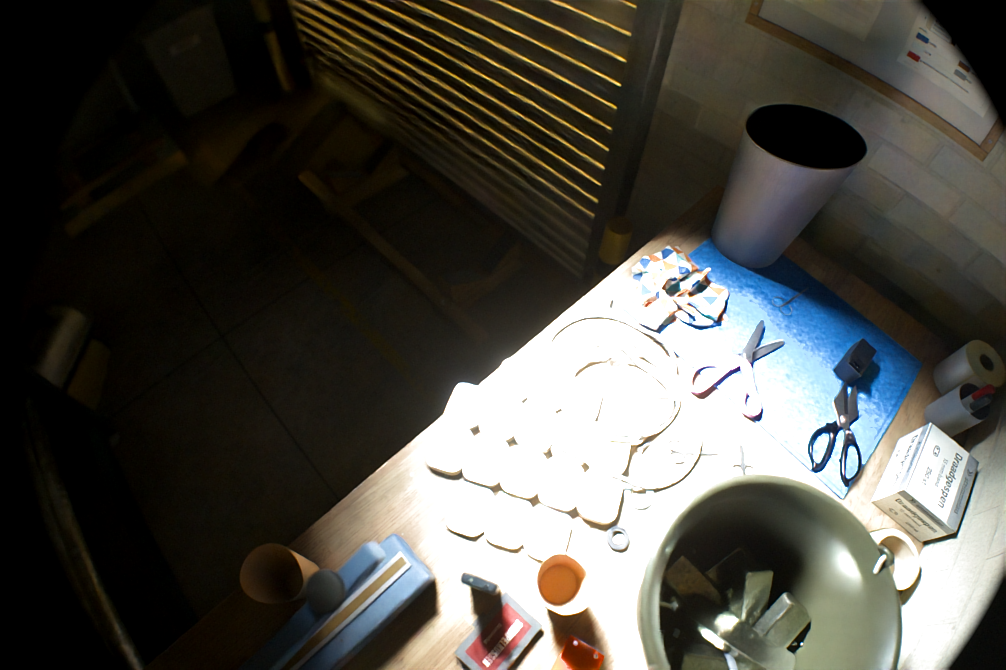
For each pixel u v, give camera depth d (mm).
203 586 1387
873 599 484
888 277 1086
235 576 1413
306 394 1758
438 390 1791
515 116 1694
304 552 684
